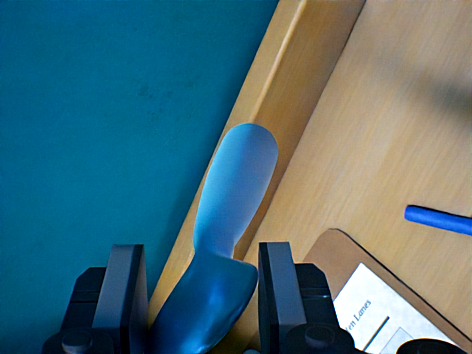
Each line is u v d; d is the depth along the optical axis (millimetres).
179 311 164
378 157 473
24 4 295
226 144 259
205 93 426
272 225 520
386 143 469
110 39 343
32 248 381
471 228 437
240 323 543
